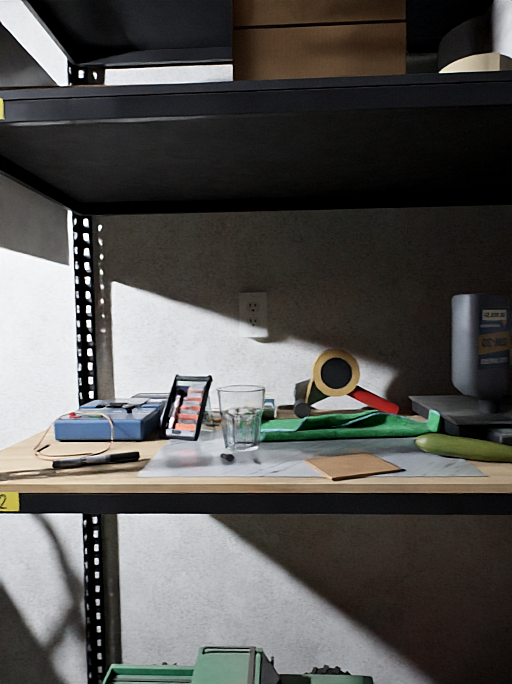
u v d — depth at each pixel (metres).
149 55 1.210
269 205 1.215
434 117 0.749
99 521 1.291
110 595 1.325
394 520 1.279
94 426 0.929
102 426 0.929
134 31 1.136
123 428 0.927
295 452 0.834
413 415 1.150
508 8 0.790
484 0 1.045
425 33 1.162
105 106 0.663
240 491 0.680
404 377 1.260
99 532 1.293
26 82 1.016
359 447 0.860
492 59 0.681
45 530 1.324
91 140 0.820
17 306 1.298
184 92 0.657
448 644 1.288
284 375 1.274
